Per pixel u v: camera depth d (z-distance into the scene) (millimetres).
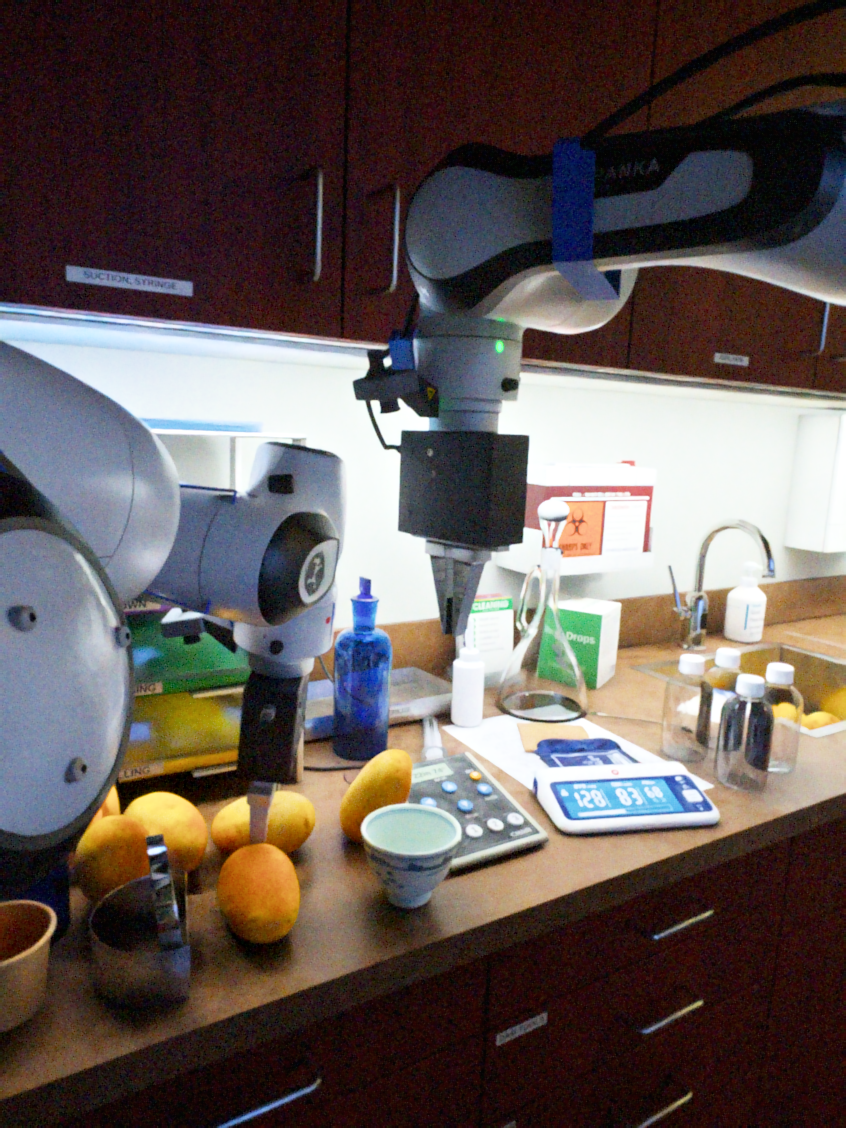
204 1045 528
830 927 1023
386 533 1221
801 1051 1040
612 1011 808
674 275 1000
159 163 663
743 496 1666
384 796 740
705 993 894
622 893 736
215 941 611
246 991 558
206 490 560
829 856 989
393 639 1244
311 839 768
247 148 699
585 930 763
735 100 1003
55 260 635
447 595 652
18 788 152
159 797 709
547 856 755
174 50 654
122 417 319
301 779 890
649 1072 862
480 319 573
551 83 854
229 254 706
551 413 1352
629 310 970
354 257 769
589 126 890
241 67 684
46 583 164
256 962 589
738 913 901
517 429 1320
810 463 1700
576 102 875
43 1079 477
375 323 793
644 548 1389
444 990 677
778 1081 1021
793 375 1162
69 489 271
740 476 1649
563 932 746
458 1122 715
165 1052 513
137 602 766
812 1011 1037
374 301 788
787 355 1147
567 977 761
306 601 559
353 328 782
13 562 159
